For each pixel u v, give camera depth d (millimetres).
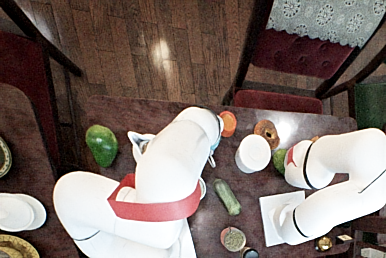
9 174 577
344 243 940
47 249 643
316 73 899
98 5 994
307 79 1387
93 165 1130
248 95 936
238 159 722
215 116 475
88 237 366
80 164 1018
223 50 1198
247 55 793
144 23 1062
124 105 622
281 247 906
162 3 1066
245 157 678
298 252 940
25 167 584
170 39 1110
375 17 691
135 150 598
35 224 610
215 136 455
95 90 1062
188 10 1106
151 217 288
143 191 267
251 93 939
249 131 752
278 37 722
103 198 283
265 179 812
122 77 1083
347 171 438
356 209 403
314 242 952
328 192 394
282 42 741
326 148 458
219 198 748
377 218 908
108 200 271
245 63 827
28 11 929
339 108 1507
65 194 271
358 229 1020
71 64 946
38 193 606
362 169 394
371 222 941
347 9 658
